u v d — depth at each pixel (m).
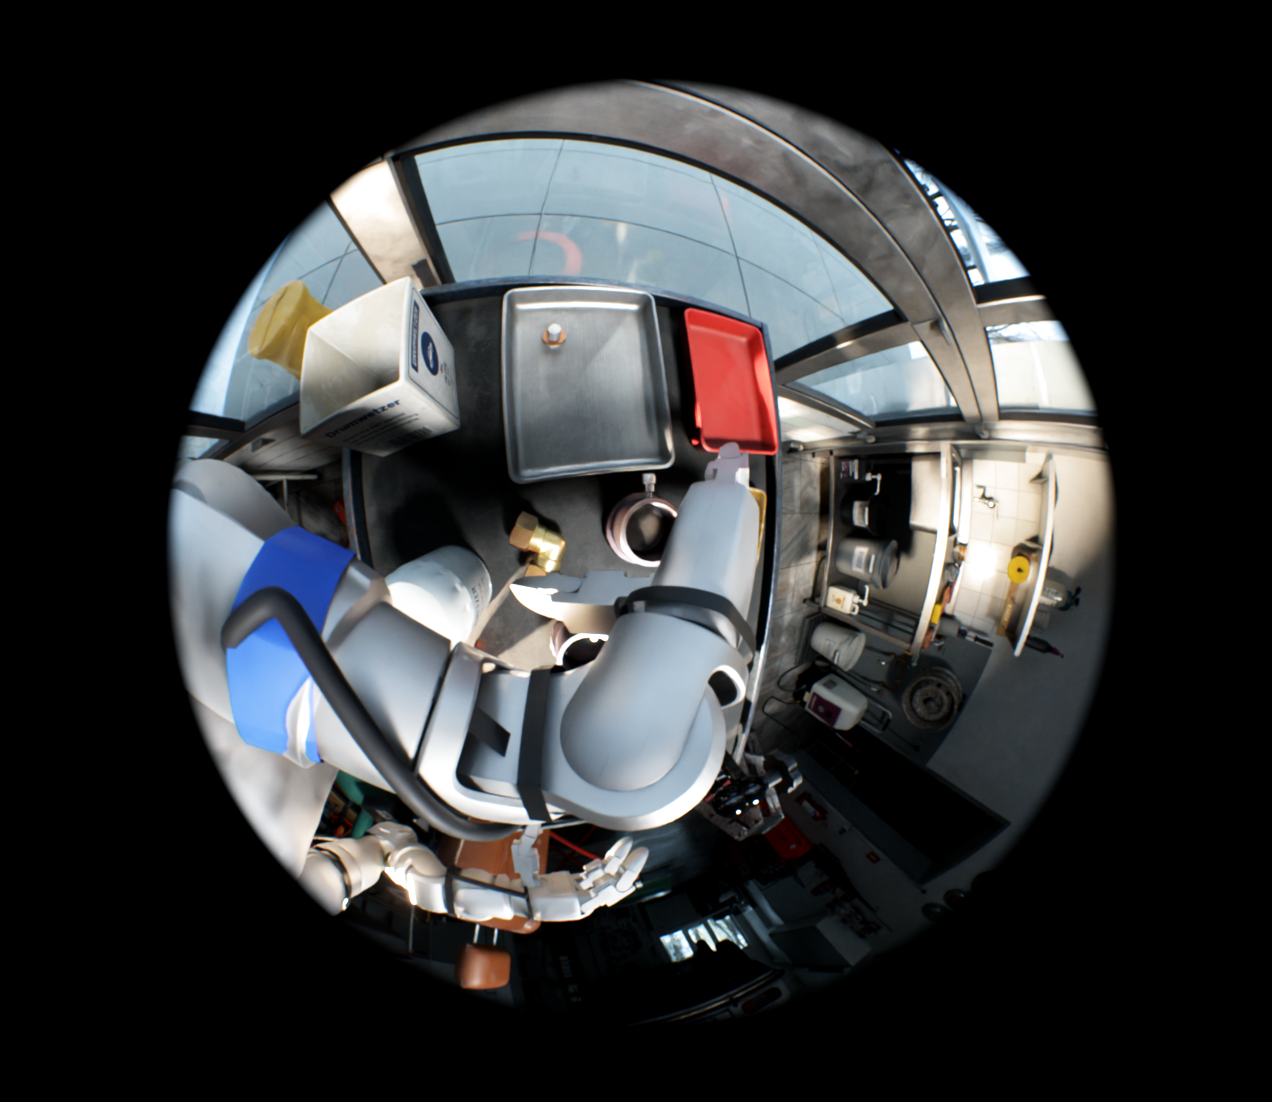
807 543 1.558
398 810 0.318
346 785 0.282
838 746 3.098
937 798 1.300
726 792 0.155
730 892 2.672
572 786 0.051
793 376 0.504
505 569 0.232
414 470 0.183
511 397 0.191
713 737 0.057
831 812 1.506
